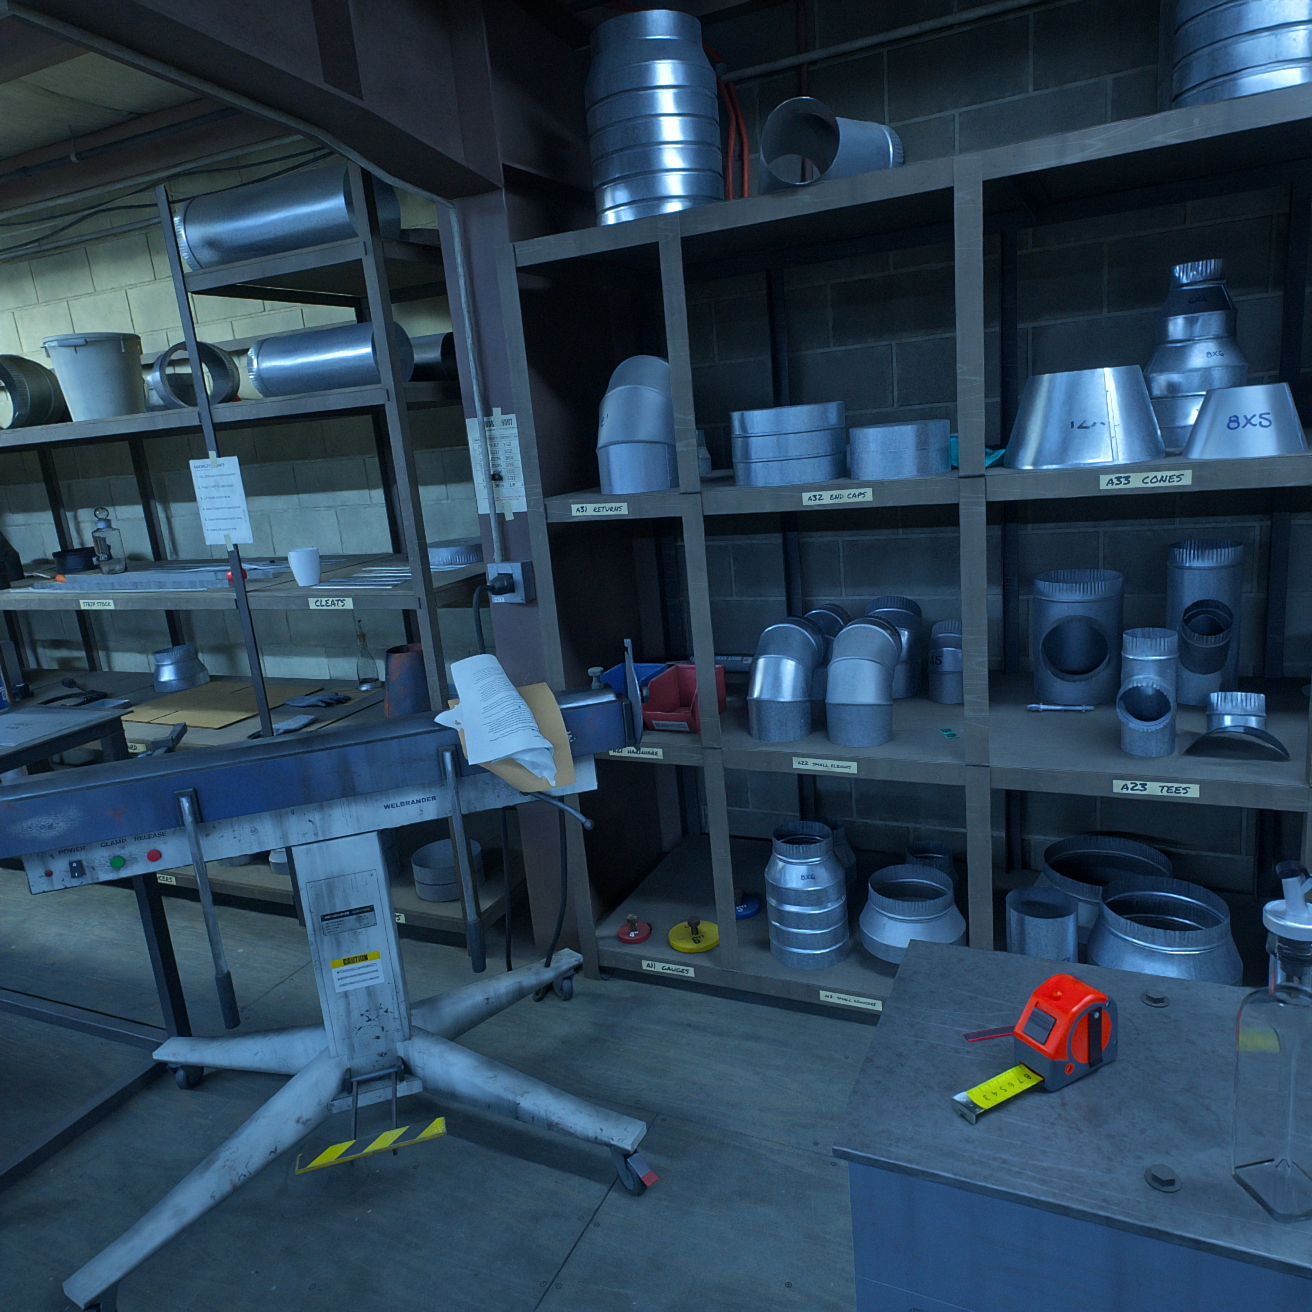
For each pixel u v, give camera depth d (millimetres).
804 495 2118
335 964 2080
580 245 2196
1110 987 1020
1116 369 1912
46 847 1870
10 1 1450
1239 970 2128
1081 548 2647
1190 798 1941
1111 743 2147
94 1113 2313
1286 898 698
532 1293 1754
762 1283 1729
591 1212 1917
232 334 3722
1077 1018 875
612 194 2231
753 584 3074
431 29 2253
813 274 2768
